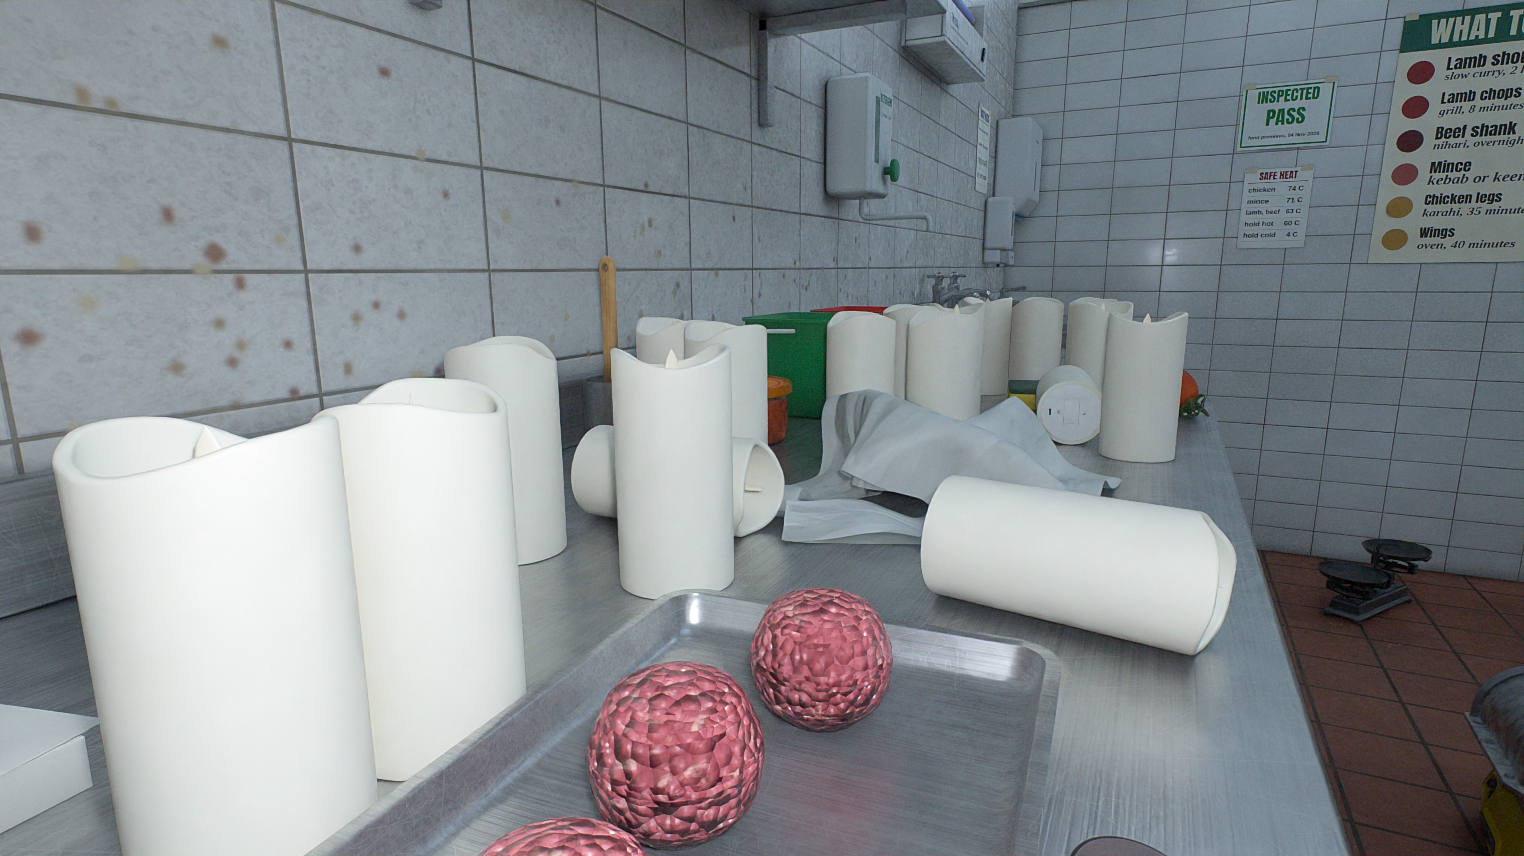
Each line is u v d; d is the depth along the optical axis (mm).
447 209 782
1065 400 936
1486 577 2955
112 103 534
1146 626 418
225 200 601
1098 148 3233
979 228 2956
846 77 1554
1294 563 3100
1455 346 2872
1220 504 706
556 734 350
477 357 537
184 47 570
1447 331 2874
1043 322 1234
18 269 498
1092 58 3187
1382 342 2957
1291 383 3098
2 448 499
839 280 1734
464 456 318
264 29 617
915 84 2107
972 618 479
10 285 496
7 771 304
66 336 522
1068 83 3238
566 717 359
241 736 253
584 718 366
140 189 552
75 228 522
